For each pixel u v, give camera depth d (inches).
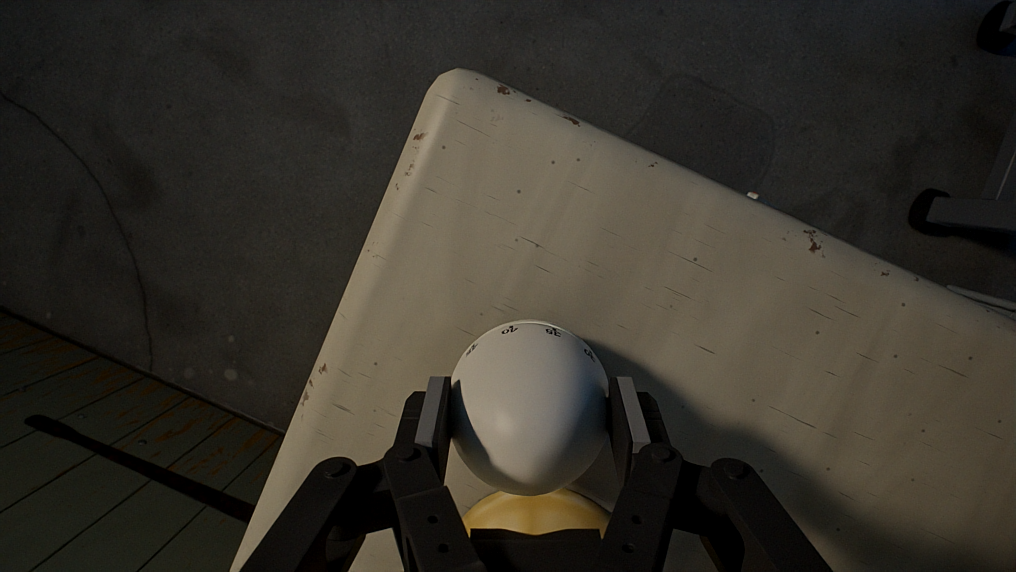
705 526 6.69
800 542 5.73
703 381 10.22
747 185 42.65
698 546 10.75
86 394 42.17
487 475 7.86
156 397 45.23
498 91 9.76
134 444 39.61
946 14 40.06
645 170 9.73
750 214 9.80
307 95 43.13
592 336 10.18
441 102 9.70
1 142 44.88
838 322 9.93
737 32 40.92
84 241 45.89
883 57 40.73
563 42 41.61
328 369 10.60
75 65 43.60
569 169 9.72
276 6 42.17
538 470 7.55
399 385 10.51
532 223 9.90
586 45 41.57
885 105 41.25
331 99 43.09
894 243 42.82
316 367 10.81
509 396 7.66
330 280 45.42
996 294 43.07
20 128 44.62
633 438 7.13
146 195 45.01
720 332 10.06
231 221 45.02
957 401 10.05
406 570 6.37
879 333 9.92
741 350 10.09
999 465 10.21
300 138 43.69
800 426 10.27
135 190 44.99
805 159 42.14
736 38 40.99
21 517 31.15
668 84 41.74
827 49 40.82
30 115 44.41
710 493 6.56
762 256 9.80
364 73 42.66
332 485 6.38
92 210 45.43
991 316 10.03
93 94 43.90
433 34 41.96
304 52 42.62
